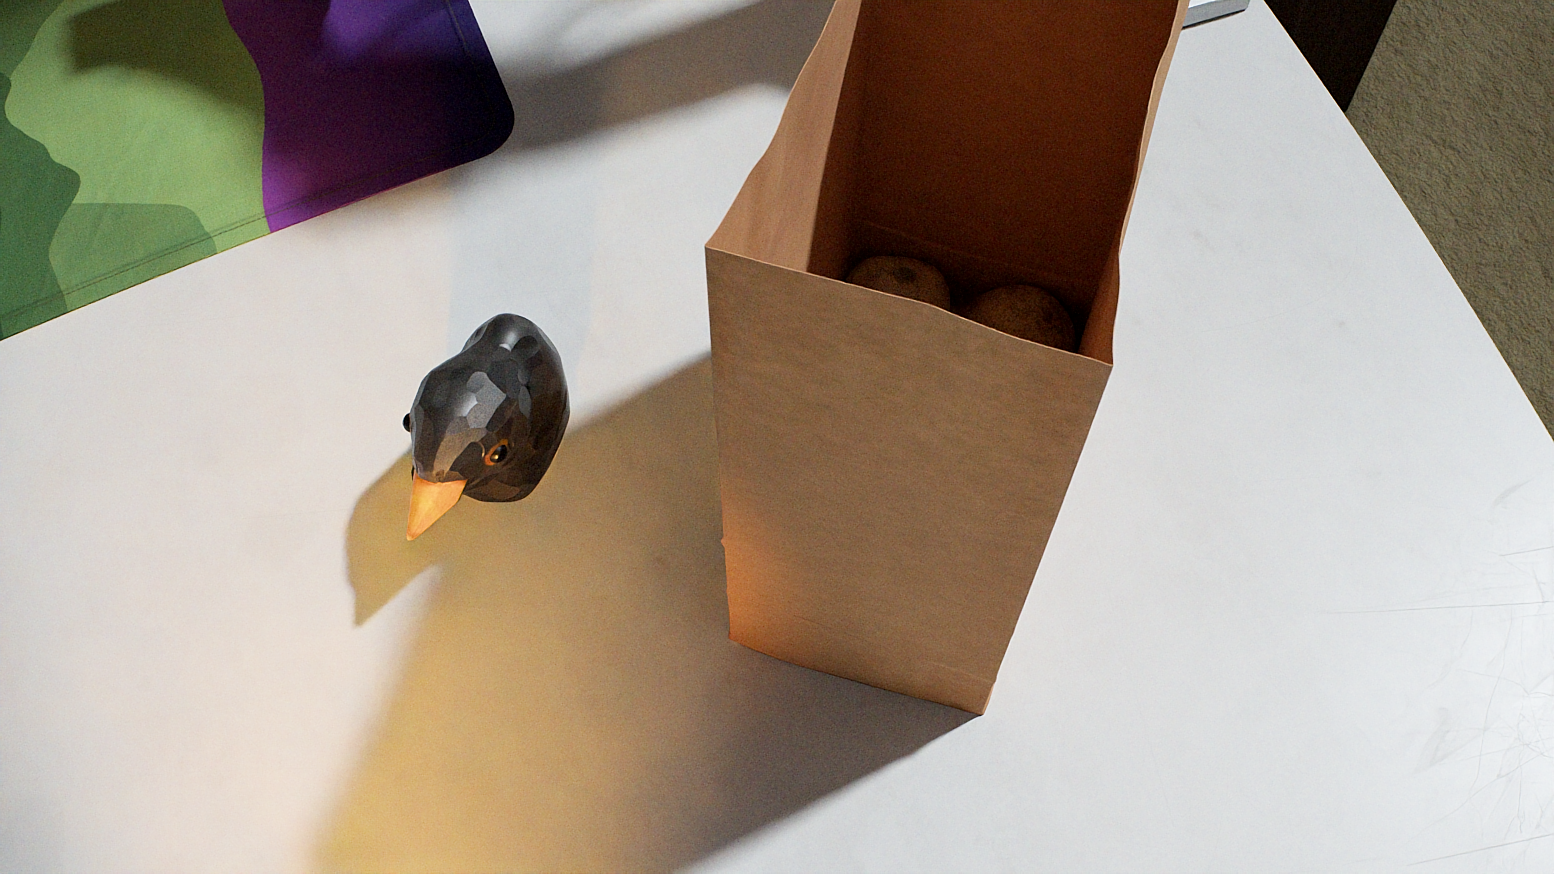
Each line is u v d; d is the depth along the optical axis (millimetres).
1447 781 727
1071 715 735
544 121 829
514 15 851
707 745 728
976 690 709
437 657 739
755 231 505
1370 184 826
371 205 812
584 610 747
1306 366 791
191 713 729
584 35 847
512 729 729
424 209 812
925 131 678
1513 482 774
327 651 739
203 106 830
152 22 849
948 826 719
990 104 650
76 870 706
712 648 742
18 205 812
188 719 728
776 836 716
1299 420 782
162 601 746
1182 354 792
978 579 605
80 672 734
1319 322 799
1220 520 765
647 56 842
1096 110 634
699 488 766
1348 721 735
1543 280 1779
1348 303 803
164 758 722
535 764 725
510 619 745
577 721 731
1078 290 751
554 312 794
